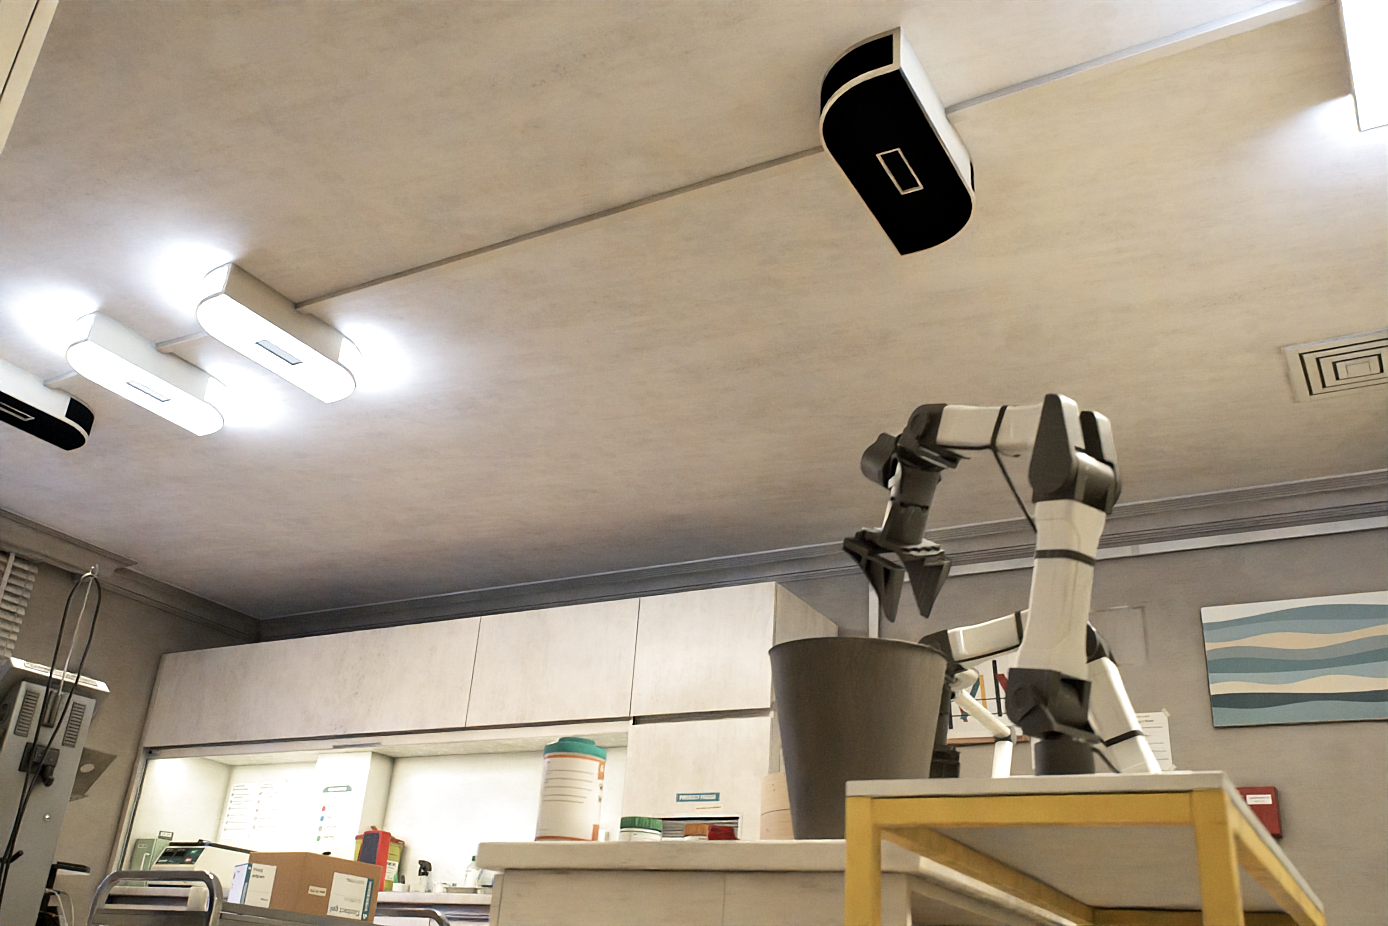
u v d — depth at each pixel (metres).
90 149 3.250
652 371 4.120
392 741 5.610
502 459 4.863
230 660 6.365
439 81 2.912
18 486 5.527
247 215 3.472
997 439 1.532
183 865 6.066
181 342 4.131
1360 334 3.596
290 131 3.121
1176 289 3.461
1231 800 1.128
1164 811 1.104
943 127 2.826
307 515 5.586
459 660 5.557
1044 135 2.926
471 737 5.383
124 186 3.389
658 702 4.925
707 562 5.718
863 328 3.774
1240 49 2.635
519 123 3.027
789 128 2.970
